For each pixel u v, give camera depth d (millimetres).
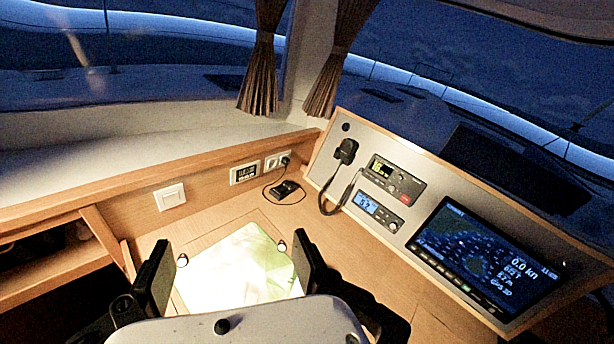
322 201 865
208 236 603
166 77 1283
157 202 520
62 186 381
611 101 2385
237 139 746
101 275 1377
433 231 570
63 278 399
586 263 349
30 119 408
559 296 377
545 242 400
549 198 762
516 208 441
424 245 588
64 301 932
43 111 421
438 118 2278
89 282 1330
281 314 69
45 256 425
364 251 691
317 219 771
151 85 1098
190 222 627
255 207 750
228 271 528
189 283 475
